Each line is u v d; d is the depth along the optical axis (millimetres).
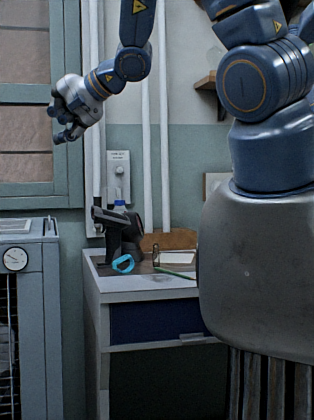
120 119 1692
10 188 1606
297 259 733
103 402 1197
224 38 719
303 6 1788
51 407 1195
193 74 1733
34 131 1618
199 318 1180
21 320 1163
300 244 729
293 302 742
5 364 1225
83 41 1607
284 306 750
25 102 1595
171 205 1754
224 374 1849
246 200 755
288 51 701
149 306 1152
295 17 1795
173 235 1624
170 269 1333
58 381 1193
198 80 1738
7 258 1141
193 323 1178
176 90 1725
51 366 1187
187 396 1825
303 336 740
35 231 1271
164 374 1800
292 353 764
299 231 727
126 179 1673
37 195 1626
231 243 790
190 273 1288
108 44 1664
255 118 721
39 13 1592
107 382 1189
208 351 1828
